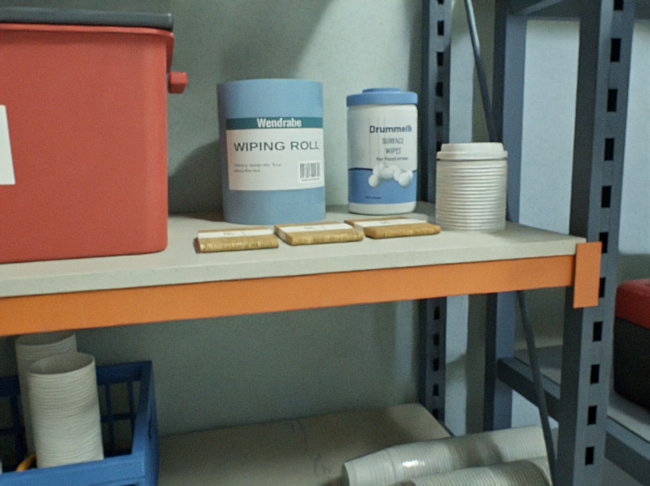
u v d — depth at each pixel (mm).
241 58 950
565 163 1122
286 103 751
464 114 1057
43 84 522
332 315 1062
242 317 1023
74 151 541
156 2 906
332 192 1023
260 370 1047
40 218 546
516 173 1005
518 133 994
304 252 575
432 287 587
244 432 1010
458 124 1057
